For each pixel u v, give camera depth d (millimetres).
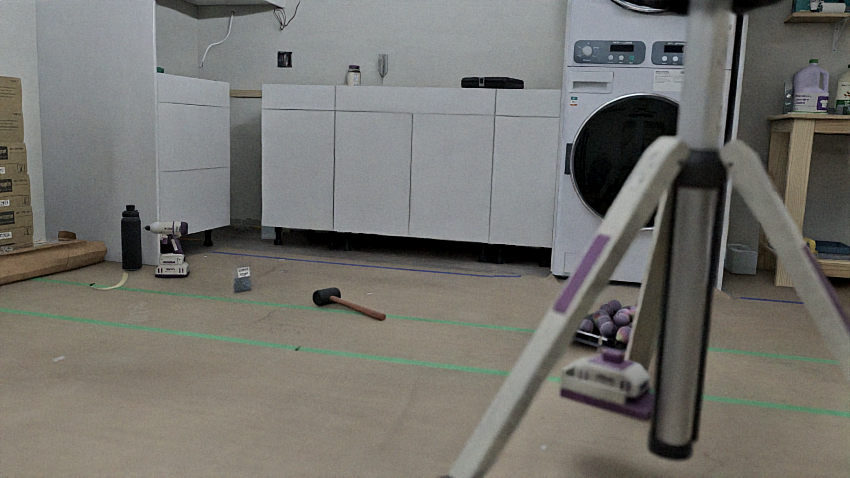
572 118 3113
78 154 3245
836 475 1403
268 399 1693
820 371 2052
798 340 2370
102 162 3217
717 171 1193
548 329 1173
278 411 1624
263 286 2880
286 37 4293
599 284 1164
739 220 3767
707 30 1173
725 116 2955
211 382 1790
